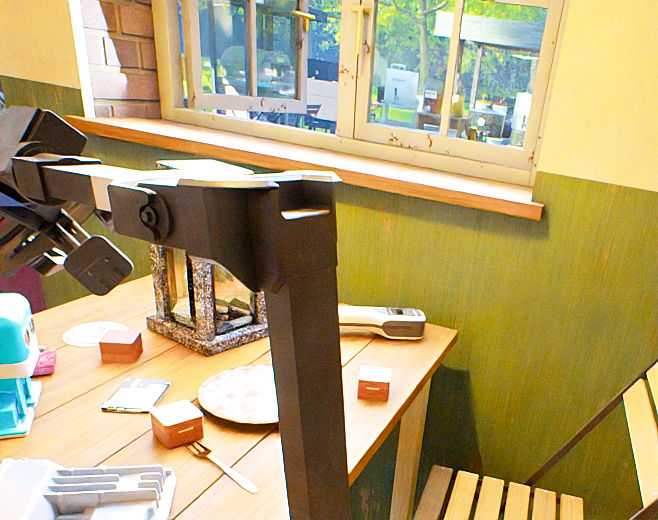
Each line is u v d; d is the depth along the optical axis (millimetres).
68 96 1428
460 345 1420
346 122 1556
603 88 1108
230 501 725
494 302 1349
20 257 572
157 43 1587
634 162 1147
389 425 951
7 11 1379
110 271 561
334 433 378
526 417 1454
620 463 1436
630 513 1489
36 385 879
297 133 1585
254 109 1876
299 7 1916
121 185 311
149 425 844
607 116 1126
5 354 744
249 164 1372
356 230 1368
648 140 1124
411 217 1318
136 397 893
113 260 560
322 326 344
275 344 335
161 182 311
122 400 880
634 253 1217
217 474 767
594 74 1102
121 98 1530
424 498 1251
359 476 1690
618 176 1165
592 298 1282
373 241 1368
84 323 1108
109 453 775
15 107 440
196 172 372
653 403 1346
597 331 1310
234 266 303
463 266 1333
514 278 1312
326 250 332
